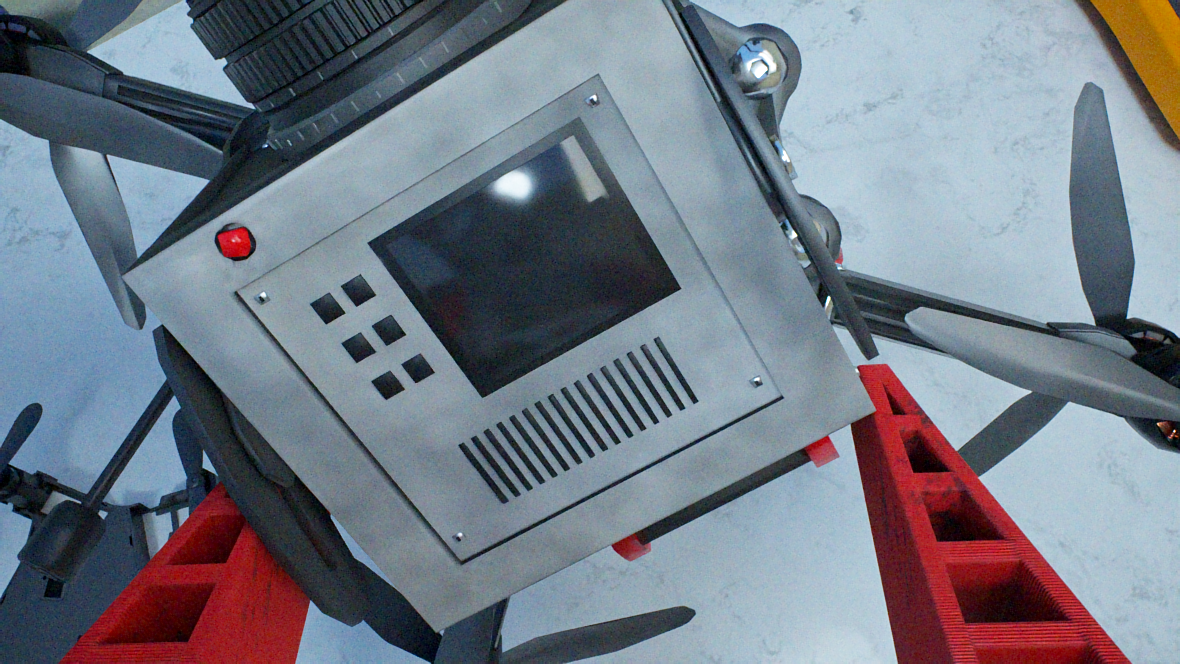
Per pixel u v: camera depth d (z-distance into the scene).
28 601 0.337
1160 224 0.391
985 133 0.411
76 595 0.337
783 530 0.348
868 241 0.393
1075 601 0.097
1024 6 0.437
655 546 0.348
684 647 0.334
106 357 0.385
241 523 0.119
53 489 0.364
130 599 0.108
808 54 0.431
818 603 0.338
